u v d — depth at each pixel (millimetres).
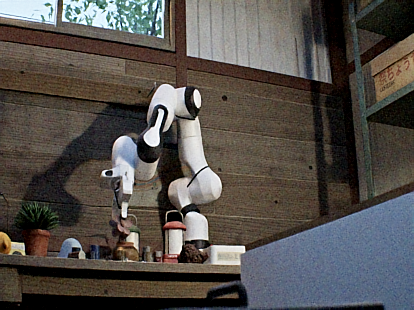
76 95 2687
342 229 1314
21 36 2649
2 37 2606
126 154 2294
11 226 2452
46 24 2783
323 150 3270
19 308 2336
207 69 3050
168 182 2815
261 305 1580
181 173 2855
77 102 2707
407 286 1120
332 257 1336
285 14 3492
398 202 1164
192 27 3185
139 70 2883
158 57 2941
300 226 1489
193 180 2654
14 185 2495
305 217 3120
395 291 1148
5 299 1838
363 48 3356
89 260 1982
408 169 2957
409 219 1133
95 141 2707
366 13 2621
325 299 1345
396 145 3054
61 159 2616
